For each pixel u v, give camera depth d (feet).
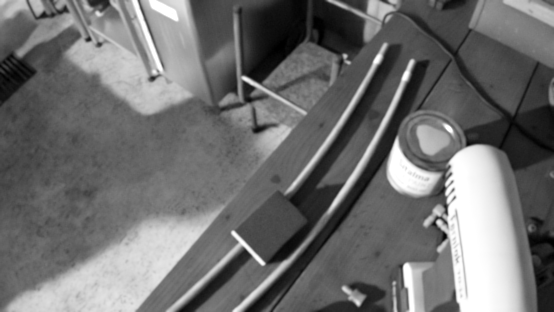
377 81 2.244
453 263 1.133
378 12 5.488
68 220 5.110
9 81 6.920
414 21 2.470
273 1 5.314
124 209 5.165
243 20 5.005
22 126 5.895
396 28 2.442
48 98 6.136
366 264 1.761
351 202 1.909
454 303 1.218
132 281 4.707
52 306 4.558
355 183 1.927
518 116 2.104
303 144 2.067
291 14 5.881
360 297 1.662
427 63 2.299
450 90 2.199
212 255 1.809
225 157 5.479
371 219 1.861
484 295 0.888
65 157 5.583
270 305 1.695
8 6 7.449
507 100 2.156
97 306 4.562
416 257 1.764
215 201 5.178
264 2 5.159
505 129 2.065
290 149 2.056
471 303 0.915
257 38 5.492
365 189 1.934
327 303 1.688
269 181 1.975
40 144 5.713
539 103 2.142
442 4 2.467
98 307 4.556
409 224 1.840
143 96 6.043
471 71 2.262
